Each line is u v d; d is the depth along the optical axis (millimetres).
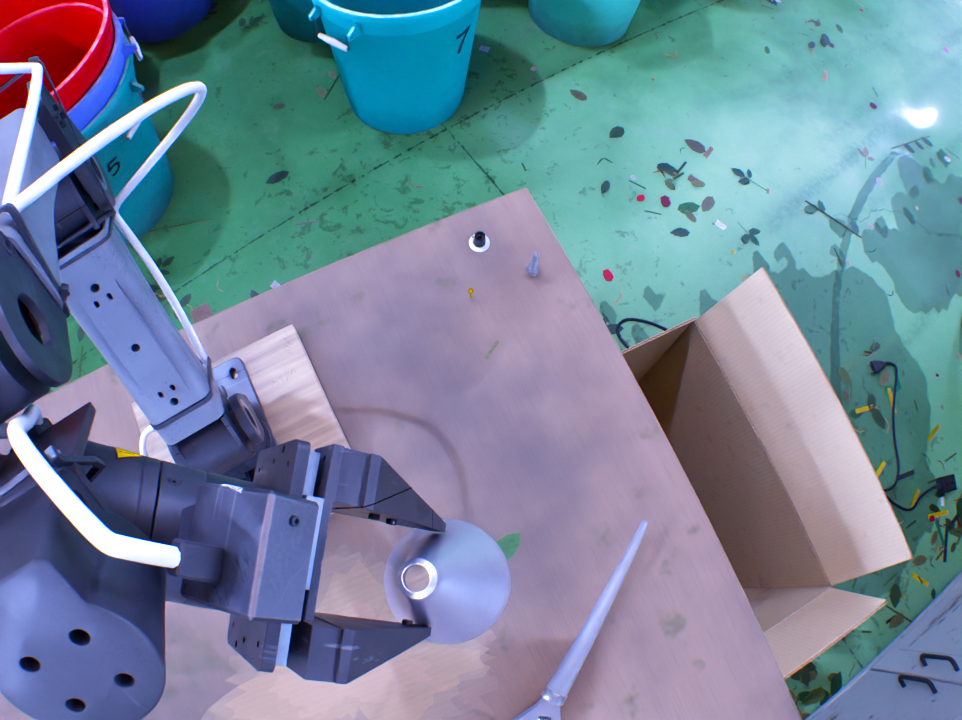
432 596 332
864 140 1830
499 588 379
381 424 727
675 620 669
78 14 1226
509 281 785
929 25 2069
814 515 897
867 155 1807
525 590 676
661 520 703
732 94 1848
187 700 622
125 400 724
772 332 900
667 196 1715
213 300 1581
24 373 219
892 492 1479
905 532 1446
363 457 300
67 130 376
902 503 1470
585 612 670
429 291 778
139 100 1351
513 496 707
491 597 373
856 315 1630
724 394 1013
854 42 1985
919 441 1523
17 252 237
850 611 780
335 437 706
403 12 1711
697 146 1773
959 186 1805
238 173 1698
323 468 294
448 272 786
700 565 688
